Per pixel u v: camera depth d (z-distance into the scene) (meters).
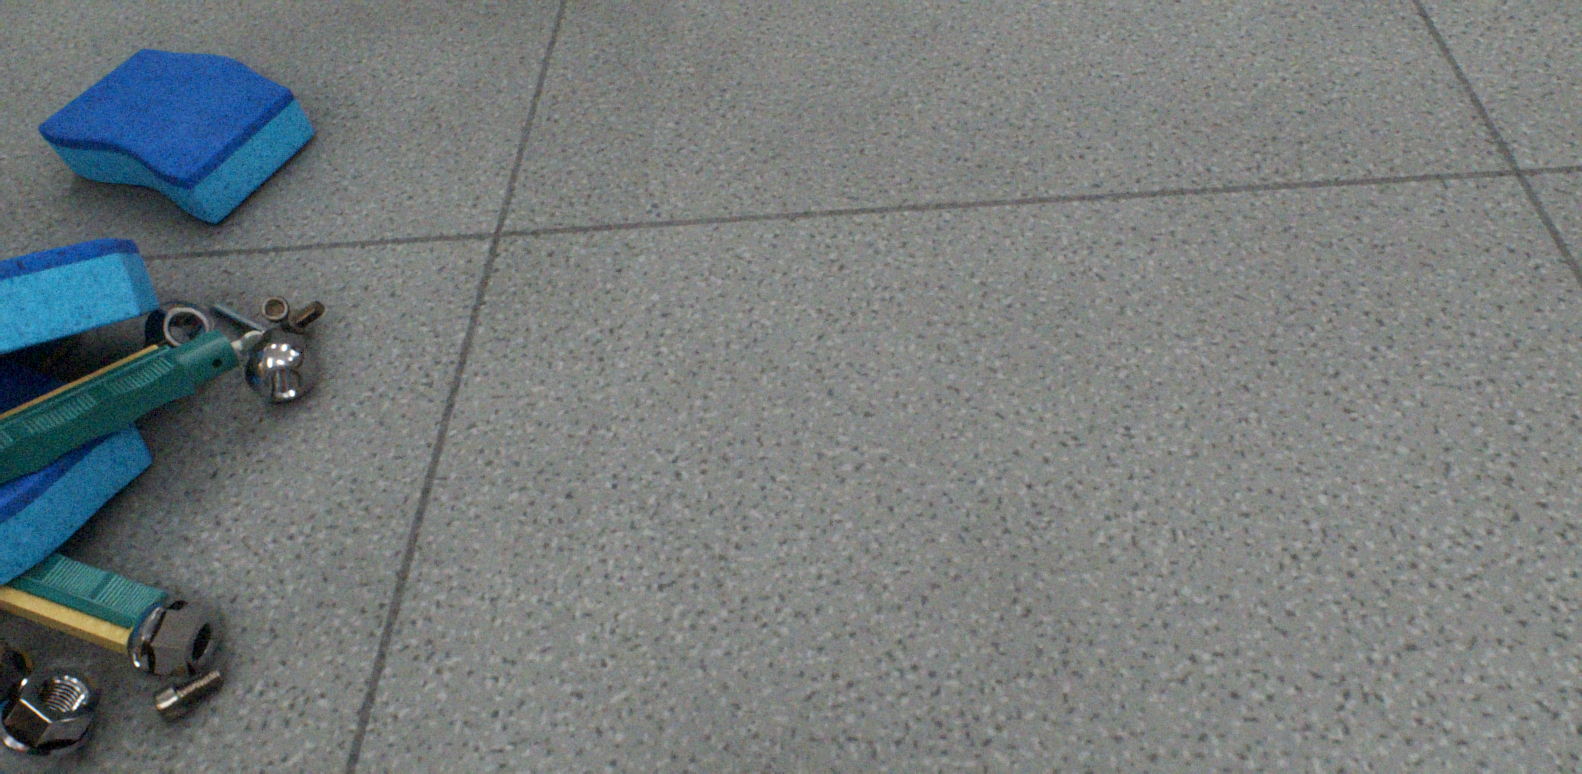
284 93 0.463
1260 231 0.390
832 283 0.396
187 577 0.345
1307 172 0.407
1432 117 0.418
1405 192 0.395
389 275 0.424
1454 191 0.393
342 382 0.391
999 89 0.456
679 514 0.341
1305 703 0.284
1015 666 0.299
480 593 0.331
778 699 0.300
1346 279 0.372
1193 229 0.394
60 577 0.336
